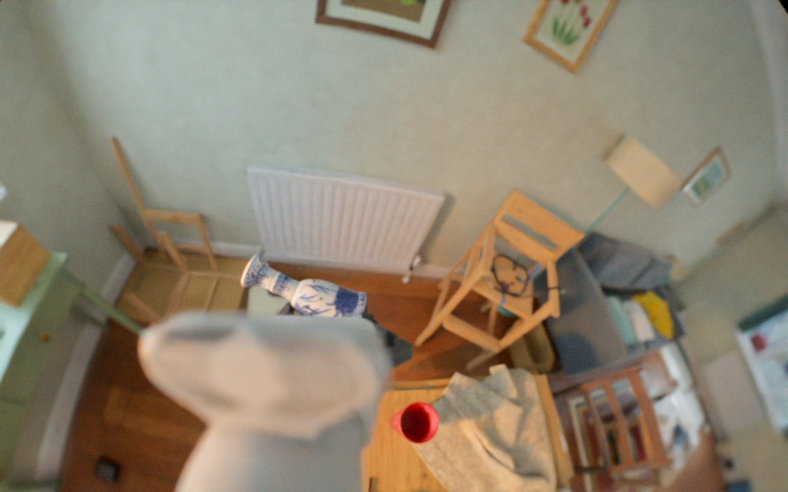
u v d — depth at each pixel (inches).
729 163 29.03
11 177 11.40
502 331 62.44
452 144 35.84
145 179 33.63
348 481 2.56
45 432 14.74
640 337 48.89
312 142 34.29
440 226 51.82
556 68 24.15
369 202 41.49
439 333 57.52
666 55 17.40
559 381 56.44
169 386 2.31
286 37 21.25
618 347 39.12
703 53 14.21
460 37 22.44
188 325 2.47
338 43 22.82
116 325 35.42
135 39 15.31
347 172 39.55
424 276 67.21
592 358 44.56
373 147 35.95
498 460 16.56
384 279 63.22
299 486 2.07
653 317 59.42
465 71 26.18
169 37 17.03
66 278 16.74
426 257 60.91
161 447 26.93
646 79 21.68
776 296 37.96
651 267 55.45
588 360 45.53
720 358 62.08
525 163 38.41
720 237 57.10
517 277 43.80
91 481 16.97
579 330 49.87
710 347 70.19
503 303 38.65
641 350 49.76
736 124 20.69
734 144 24.51
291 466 2.25
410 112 31.36
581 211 48.17
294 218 43.33
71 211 24.40
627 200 44.39
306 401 2.59
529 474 16.76
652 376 66.38
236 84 24.90
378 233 48.23
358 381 2.69
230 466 1.99
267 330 2.68
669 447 31.55
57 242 22.02
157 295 42.80
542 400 22.18
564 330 54.27
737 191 35.63
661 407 39.20
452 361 53.74
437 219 50.03
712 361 66.22
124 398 28.66
